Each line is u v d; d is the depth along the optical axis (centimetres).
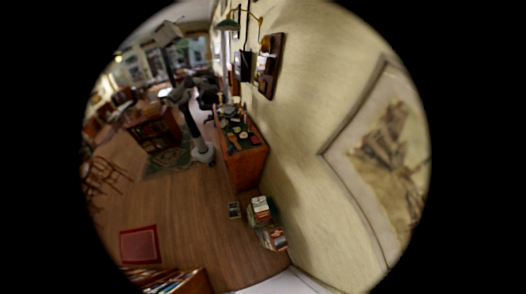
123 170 122.9
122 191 109.2
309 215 52.8
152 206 111.0
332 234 37.2
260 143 80.2
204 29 299.5
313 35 20.4
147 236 84.1
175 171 151.4
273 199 105.8
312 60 26.3
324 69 24.3
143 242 77.2
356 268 21.8
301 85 35.7
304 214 57.5
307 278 55.3
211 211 123.2
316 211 46.6
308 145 43.0
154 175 140.6
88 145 110.6
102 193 83.4
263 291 58.9
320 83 28.0
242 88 103.7
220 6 79.3
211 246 97.0
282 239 64.8
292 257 90.2
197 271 64.4
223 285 70.0
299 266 78.6
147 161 154.8
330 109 28.4
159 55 312.1
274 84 50.6
